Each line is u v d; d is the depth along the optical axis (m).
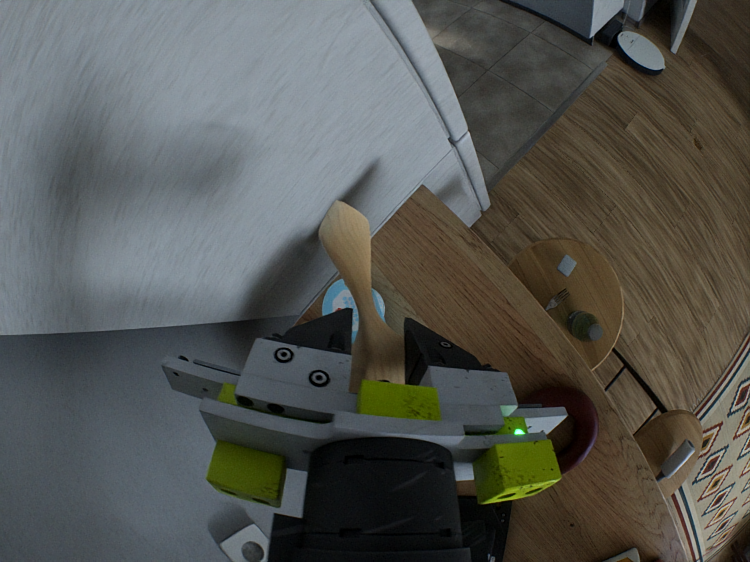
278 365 0.111
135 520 0.206
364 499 0.069
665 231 0.828
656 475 0.373
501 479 0.081
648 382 0.851
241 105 0.258
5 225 0.112
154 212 0.280
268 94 0.268
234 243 0.426
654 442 0.400
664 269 0.836
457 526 0.069
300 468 0.109
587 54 0.918
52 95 0.091
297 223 0.495
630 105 0.850
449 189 0.787
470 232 0.394
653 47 0.625
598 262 0.514
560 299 0.556
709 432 0.581
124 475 0.246
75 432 0.222
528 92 1.111
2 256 0.121
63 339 0.289
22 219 0.131
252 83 0.244
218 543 0.271
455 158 0.663
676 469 0.311
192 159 0.269
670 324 0.812
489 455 0.094
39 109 0.088
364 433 0.086
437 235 0.415
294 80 0.273
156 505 0.251
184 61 0.173
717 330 0.647
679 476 0.326
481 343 0.385
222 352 0.584
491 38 1.167
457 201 0.898
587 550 0.256
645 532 0.202
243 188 0.357
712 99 0.505
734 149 0.486
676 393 0.757
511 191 1.184
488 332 0.381
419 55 0.337
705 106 0.558
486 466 0.093
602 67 0.888
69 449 0.195
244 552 0.284
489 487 0.086
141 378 0.387
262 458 0.098
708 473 0.505
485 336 0.382
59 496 0.132
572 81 0.992
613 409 0.288
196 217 0.336
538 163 1.120
